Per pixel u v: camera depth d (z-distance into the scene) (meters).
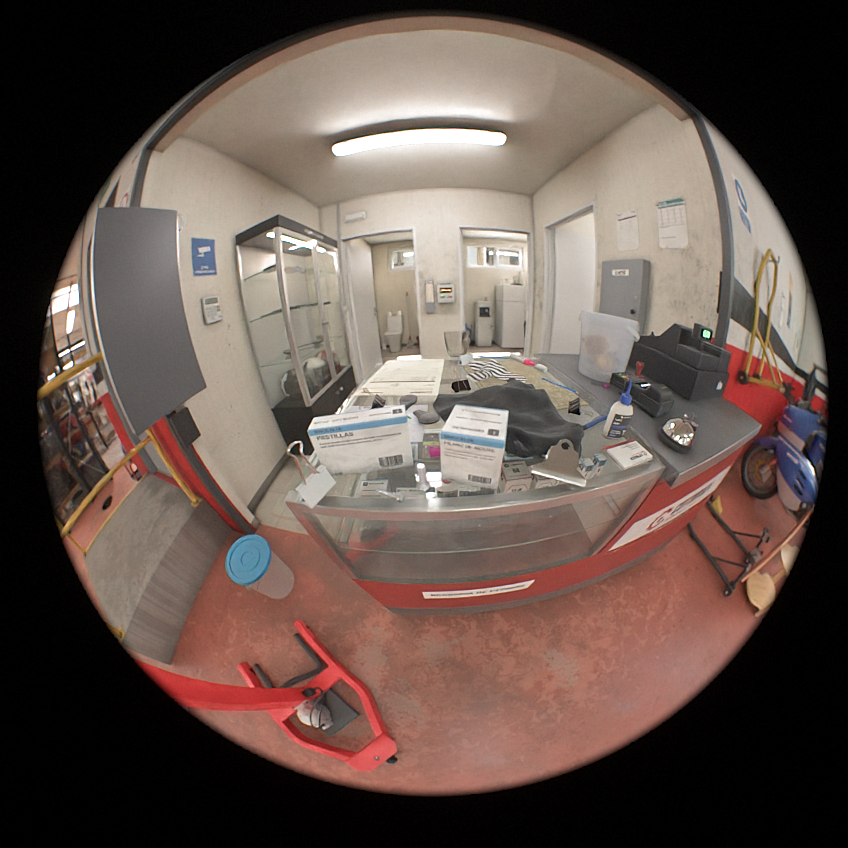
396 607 0.551
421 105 0.526
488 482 0.248
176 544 0.489
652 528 0.370
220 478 0.817
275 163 0.764
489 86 0.327
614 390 0.479
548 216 1.617
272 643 0.427
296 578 0.783
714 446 0.214
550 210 1.541
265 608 0.580
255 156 0.577
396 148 1.000
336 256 1.776
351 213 1.915
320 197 1.592
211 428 0.887
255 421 1.300
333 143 0.779
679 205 0.333
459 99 0.467
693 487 0.299
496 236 3.828
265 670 0.285
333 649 0.490
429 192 1.824
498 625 0.609
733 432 0.220
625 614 0.455
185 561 0.499
